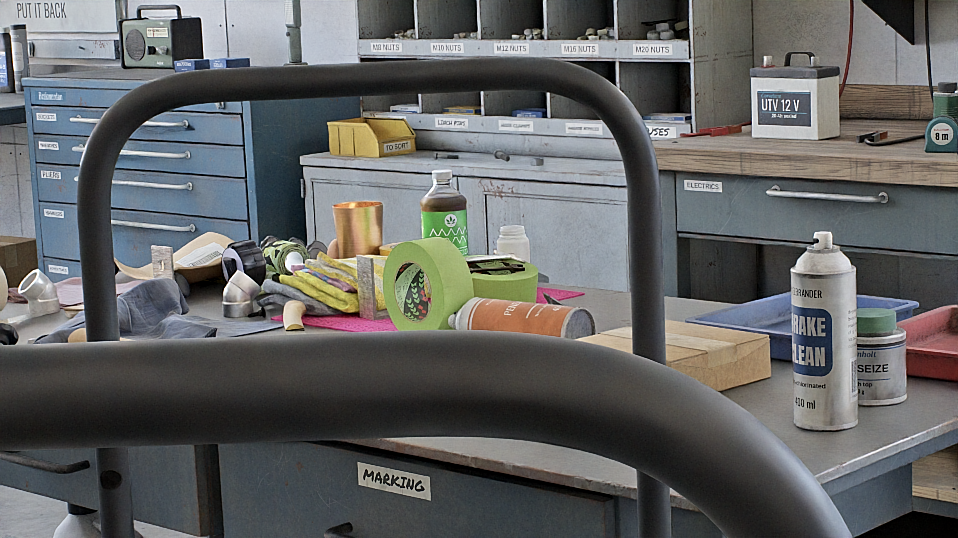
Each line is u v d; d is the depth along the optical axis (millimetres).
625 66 5000
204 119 5652
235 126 5566
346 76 1714
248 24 6344
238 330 2715
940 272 4801
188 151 5718
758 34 5049
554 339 545
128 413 539
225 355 542
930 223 4007
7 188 7378
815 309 2036
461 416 538
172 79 1723
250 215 5583
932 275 4817
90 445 548
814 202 4185
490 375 535
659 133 4923
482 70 1710
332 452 2234
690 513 1917
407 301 2629
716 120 4912
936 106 4164
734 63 4948
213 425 541
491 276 2753
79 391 539
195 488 2411
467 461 2024
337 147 5443
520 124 5225
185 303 2835
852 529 2309
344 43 6063
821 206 4174
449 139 5412
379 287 2790
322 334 549
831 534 543
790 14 4976
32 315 2857
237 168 5587
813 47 4946
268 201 5591
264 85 1717
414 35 5536
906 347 2271
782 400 2195
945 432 2071
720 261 4971
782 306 2613
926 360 2261
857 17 4849
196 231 5751
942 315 2474
